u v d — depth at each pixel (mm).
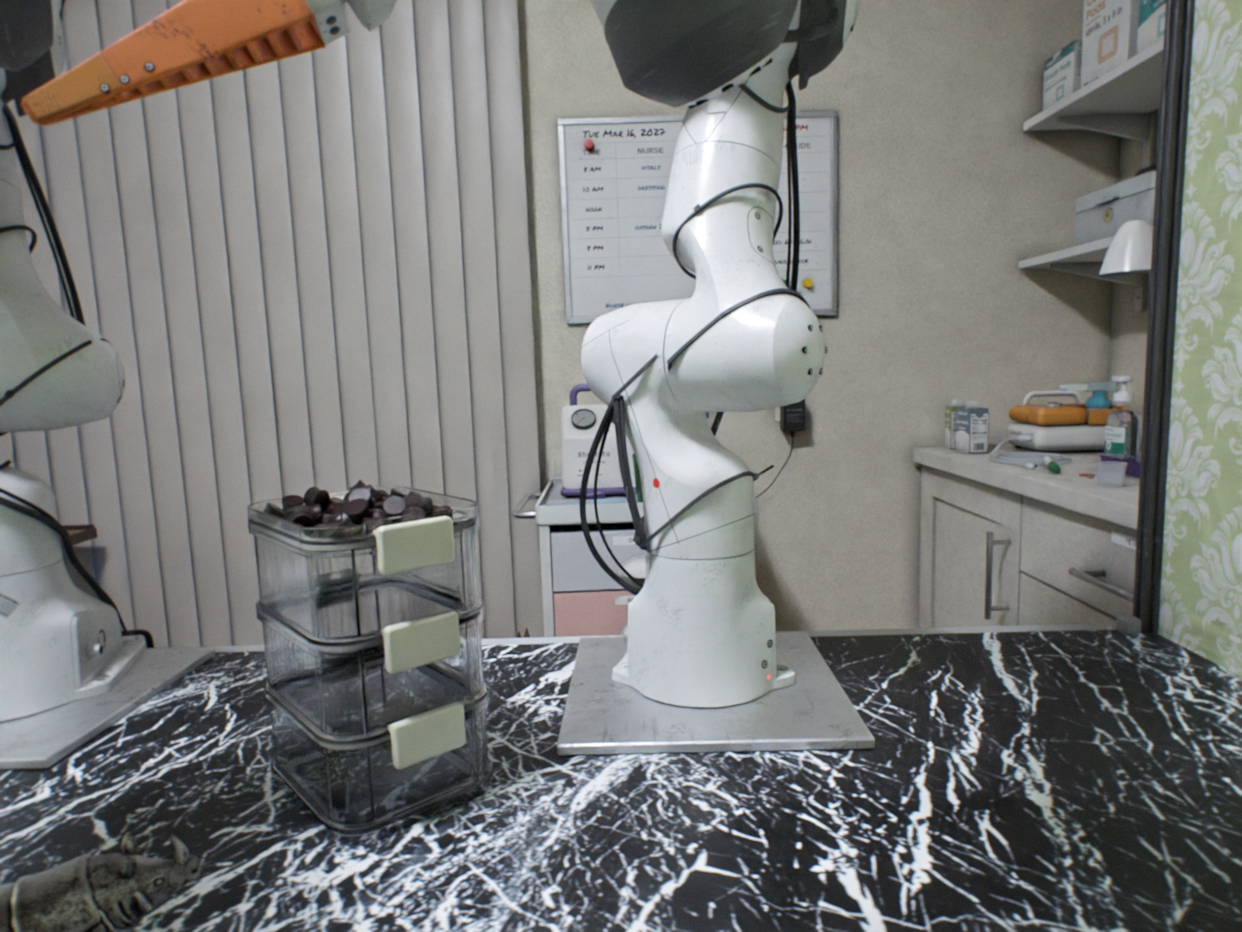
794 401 708
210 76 323
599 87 1796
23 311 774
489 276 1785
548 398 1885
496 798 621
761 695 767
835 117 1798
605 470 1663
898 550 1945
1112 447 1514
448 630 584
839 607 1962
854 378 1890
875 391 1894
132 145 1738
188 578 1865
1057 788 609
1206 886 494
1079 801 591
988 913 476
